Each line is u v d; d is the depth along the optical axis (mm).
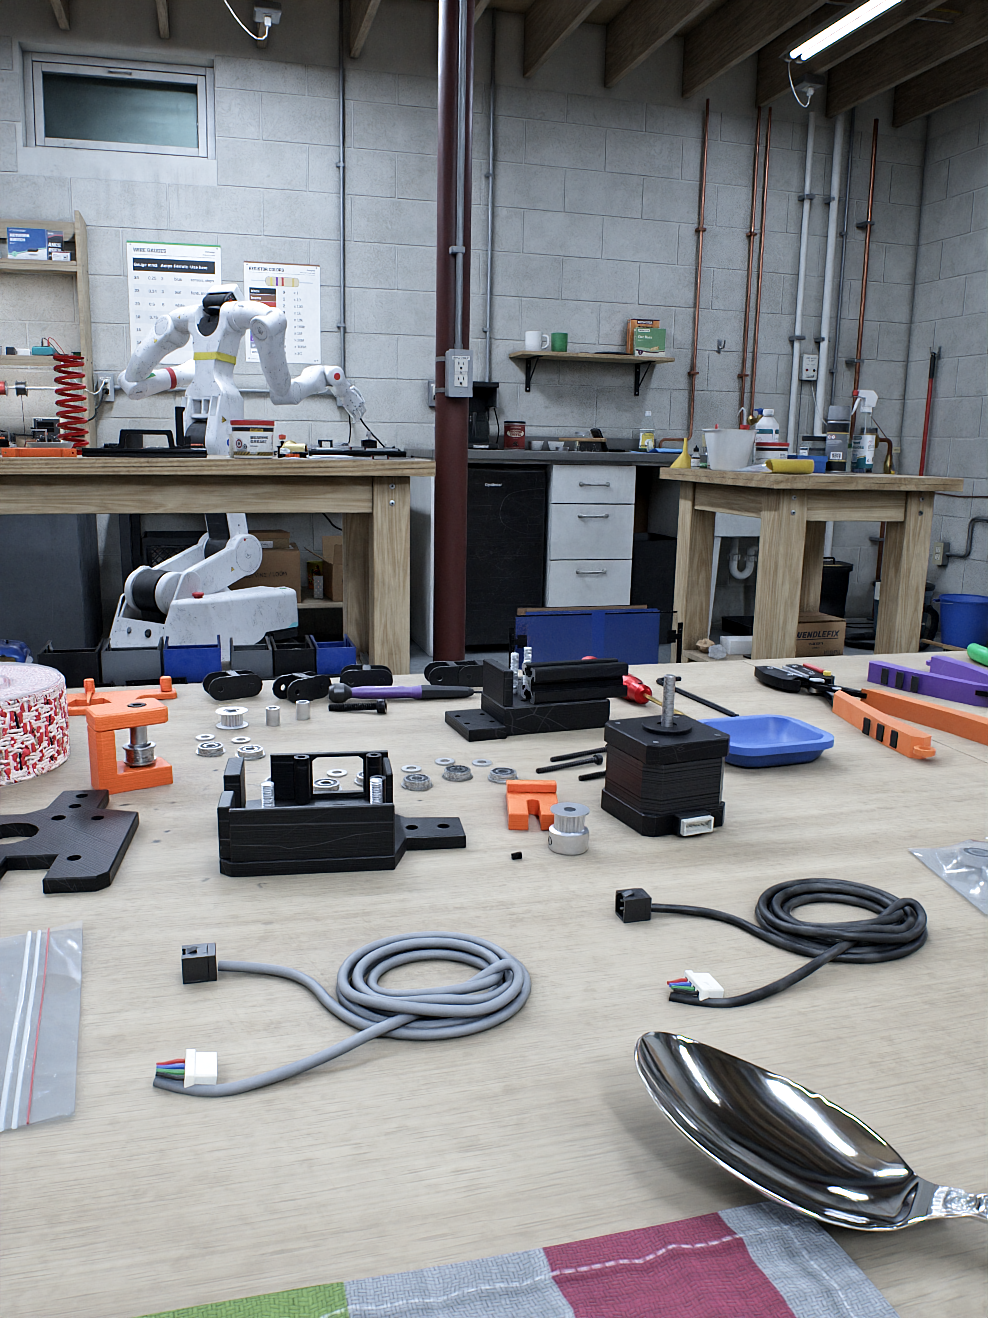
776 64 4684
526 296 4790
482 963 306
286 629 3718
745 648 3181
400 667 2467
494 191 4647
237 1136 230
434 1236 202
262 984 297
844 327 5268
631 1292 187
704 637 3247
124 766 465
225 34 4214
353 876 373
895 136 5123
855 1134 227
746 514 2834
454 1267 193
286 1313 180
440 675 679
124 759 468
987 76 4443
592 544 4486
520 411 4900
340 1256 196
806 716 611
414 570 4677
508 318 4790
